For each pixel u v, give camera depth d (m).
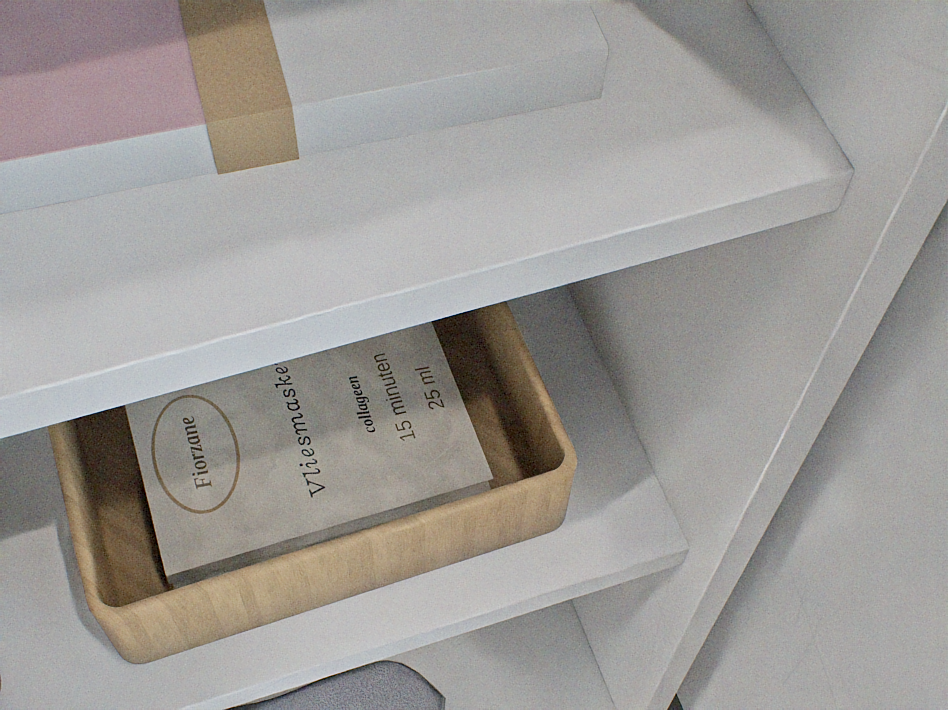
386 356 0.587
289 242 0.336
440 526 0.527
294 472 0.555
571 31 0.348
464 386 0.615
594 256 0.344
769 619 0.635
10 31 0.346
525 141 0.354
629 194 0.345
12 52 0.342
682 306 0.505
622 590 0.715
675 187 0.346
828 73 0.350
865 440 0.486
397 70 0.340
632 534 0.582
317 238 0.336
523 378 0.563
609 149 0.353
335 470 0.556
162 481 0.556
